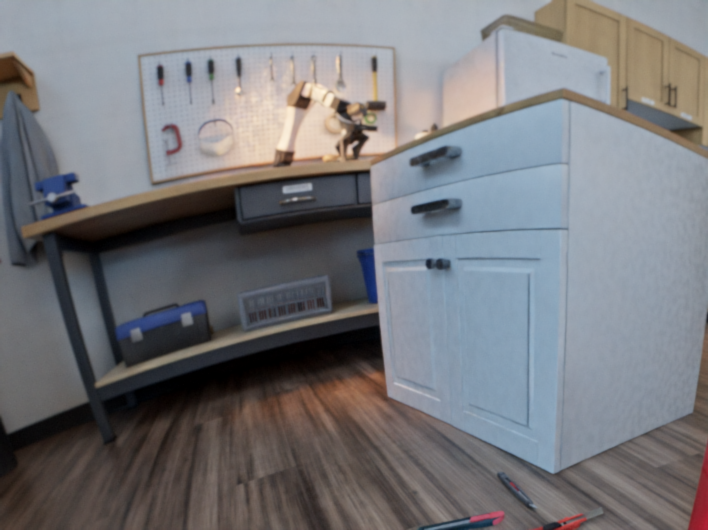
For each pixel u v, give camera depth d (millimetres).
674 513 868
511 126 650
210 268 1653
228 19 1009
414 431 1198
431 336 1130
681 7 1881
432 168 846
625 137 674
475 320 970
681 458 1069
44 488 1030
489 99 1447
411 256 1045
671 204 851
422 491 935
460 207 841
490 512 869
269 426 1290
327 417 1320
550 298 787
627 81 1852
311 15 1172
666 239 895
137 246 1386
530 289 814
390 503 898
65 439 1432
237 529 824
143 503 921
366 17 1291
